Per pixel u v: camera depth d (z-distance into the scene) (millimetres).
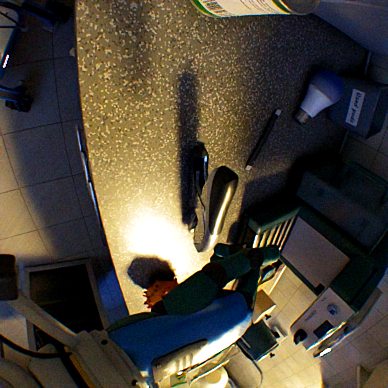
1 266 76
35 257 1218
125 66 189
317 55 307
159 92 222
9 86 710
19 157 894
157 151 262
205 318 130
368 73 406
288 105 336
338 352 627
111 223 283
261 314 681
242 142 327
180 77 224
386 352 445
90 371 90
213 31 210
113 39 169
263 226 395
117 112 211
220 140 303
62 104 890
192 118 261
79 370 88
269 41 250
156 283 379
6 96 570
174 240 370
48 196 1082
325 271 419
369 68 399
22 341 1542
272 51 262
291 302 831
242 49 240
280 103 324
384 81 378
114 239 300
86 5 139
